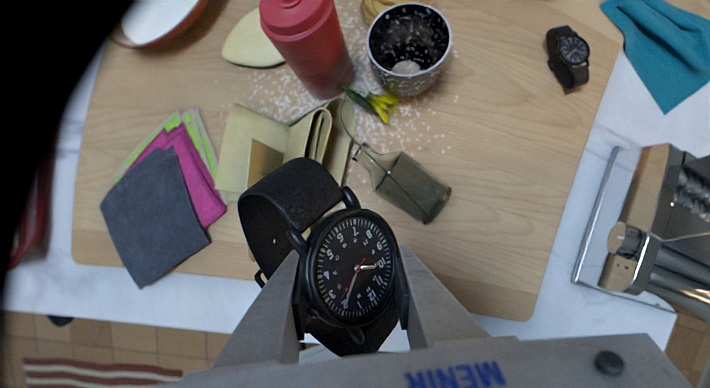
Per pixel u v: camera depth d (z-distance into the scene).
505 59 0.314
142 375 0.644
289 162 0.074
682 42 0.377
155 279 0.226
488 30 0.288
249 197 0.073
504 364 0.063
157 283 0.229
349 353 0.130
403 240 0.359
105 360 0.547
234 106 0.184
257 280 0.096
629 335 0.085
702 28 0.393
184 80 0.150
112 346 0.556
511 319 0.463
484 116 0.337
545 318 0.505
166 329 0.666
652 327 0.602
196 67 0.152
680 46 0.378
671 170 0.353
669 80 0.423
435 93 0.301
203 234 0.228
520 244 0.427
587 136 0.401
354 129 0.277
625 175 0.410
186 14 0.099
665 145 0.351
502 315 0.455
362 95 0.266
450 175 0.352
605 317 0.551
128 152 0.144
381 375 0.051
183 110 0.166
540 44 0.320
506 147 0.365
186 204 0.202
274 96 0.218
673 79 0.424
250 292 0.301
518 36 0.305
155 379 0.677
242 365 0.054
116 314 0.204
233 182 0.218
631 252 0.381
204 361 0.774
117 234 0.164
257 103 0.211
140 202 0.168
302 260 0.079
